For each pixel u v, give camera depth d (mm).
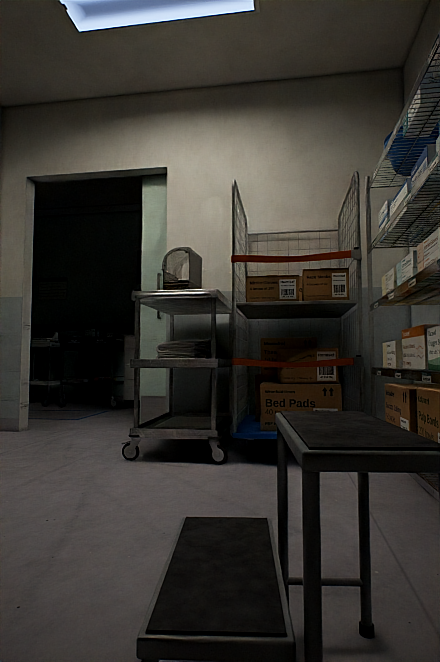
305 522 515
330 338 3071
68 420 4015
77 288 5881
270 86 3262
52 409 4955
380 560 1175
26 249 3508
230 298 3198
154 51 2955
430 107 1526
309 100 3210
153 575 1095
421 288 1702
